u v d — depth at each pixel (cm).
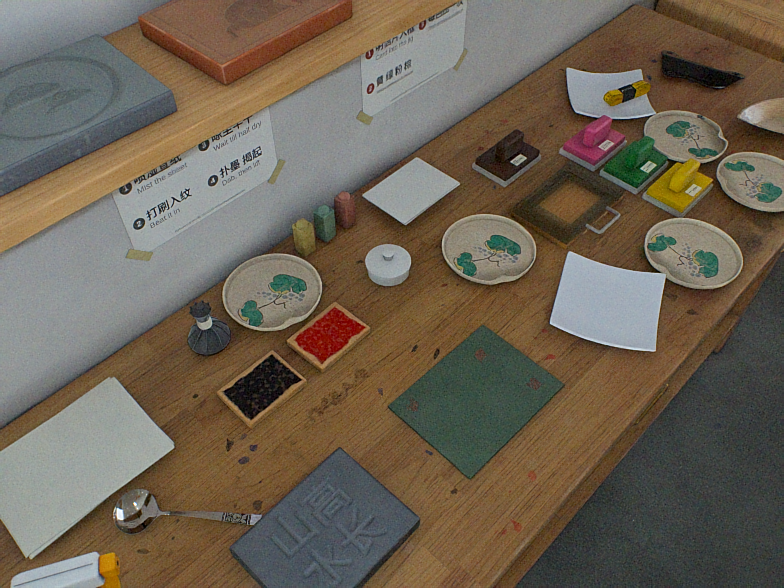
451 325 106.3
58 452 90.6
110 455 90.3
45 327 92.0
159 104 65.3
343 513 84.8
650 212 121.9
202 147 94.8
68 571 61.0
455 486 89.8
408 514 84.7
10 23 68.7
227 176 101.1
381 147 124.9
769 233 118.6
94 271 92.9
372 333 105.3
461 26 122.6
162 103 65.5
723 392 192.2
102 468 89.2
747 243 117.1
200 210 100.9
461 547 84.8
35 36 71.1
